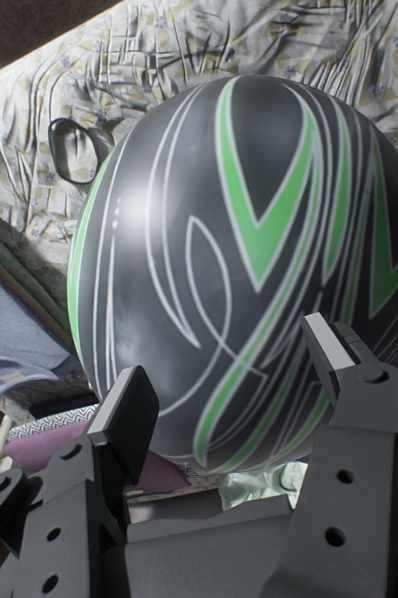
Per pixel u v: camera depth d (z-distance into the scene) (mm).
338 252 142
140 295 151
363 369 74
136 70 292
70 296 194
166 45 283
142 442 110
